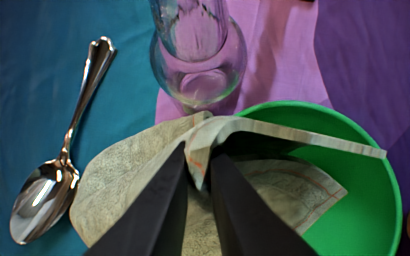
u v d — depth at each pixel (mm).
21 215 270
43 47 315
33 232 263
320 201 203
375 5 311
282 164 148
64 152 289
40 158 301
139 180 131
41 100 308
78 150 301
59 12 319
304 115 233
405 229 284
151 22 315
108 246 61
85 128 303
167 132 216
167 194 75
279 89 303
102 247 60
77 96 307
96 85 302
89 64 307
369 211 233
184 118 211
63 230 291
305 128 249
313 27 310
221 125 88
